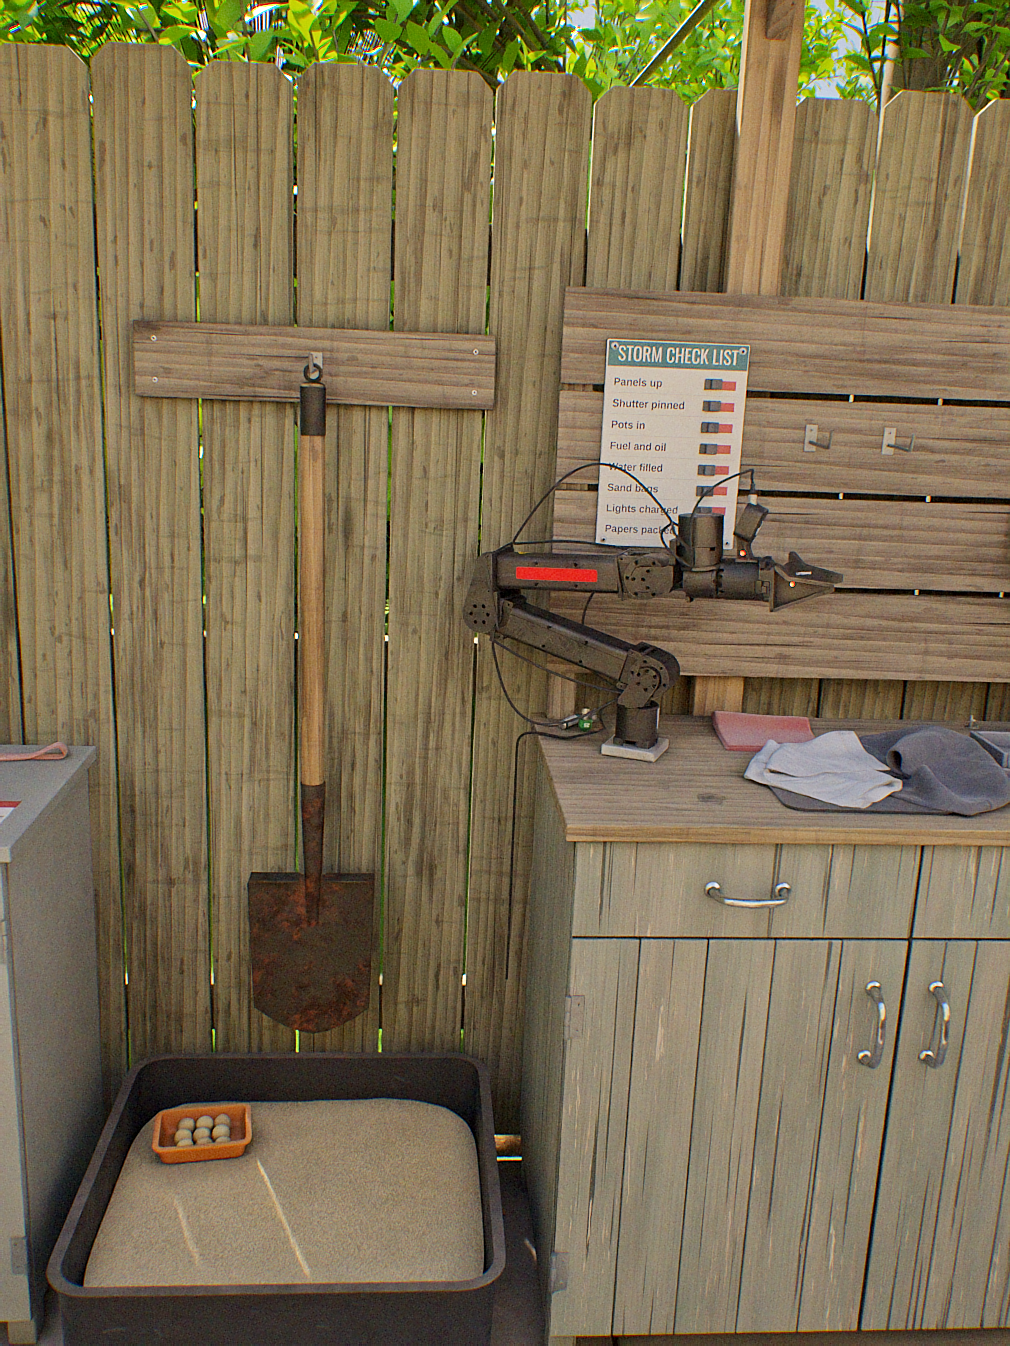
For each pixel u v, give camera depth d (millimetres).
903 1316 1693
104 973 2065
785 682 2021
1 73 1714
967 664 1908
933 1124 1618
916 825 1506
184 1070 2030
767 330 1760
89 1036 1959
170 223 1778
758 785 1630
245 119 1752
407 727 1993
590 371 1756
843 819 1516
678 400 1768
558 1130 1604
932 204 1846
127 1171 1859
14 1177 1632
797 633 1876
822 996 1559
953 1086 1606
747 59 1722
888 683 2033
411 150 1776
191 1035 2105
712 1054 1569
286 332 1806
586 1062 1559
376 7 4640
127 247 1783
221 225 1785
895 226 1851
